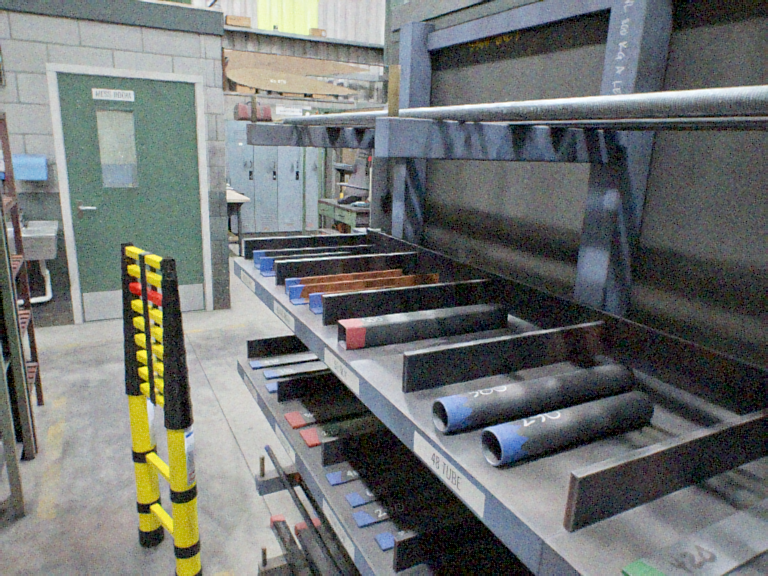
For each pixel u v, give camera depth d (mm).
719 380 901
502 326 1250
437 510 1180
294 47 9153
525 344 1010
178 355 1771
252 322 4943
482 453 743
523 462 726
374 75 9685
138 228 4768
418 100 1721
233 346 4363
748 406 863
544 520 615
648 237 1097
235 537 2290
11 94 4133
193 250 5027
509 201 1457
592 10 1133
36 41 4124
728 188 950
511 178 1442
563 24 1243
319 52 9347
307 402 1640
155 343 1917
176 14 4477
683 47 999
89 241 4619
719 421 858
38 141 4282
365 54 9766
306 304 1380
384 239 1921
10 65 4087
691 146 1002
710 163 974
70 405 3331
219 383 3703
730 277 960
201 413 3296
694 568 544
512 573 998
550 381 868
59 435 3000
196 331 4663
